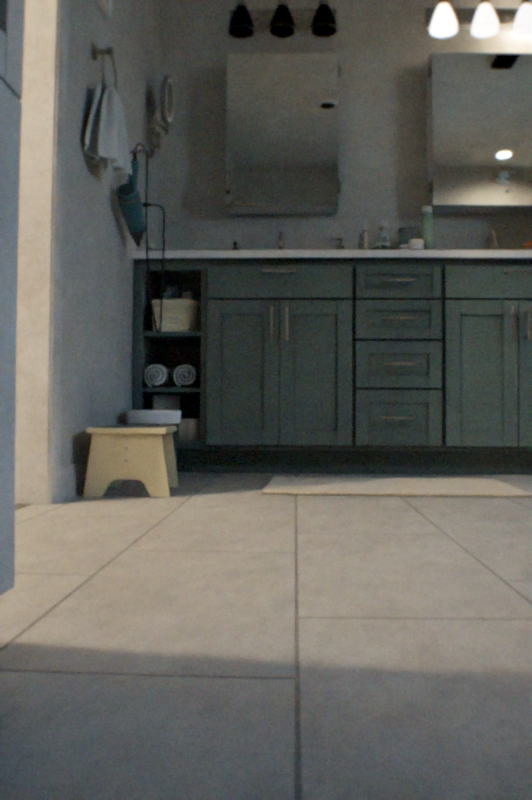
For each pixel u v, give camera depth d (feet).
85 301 7.361
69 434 6.861
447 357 9.241
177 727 1.838
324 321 9.337
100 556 4.033
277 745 1.740
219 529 5.004
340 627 2.721
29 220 6.307
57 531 4.857
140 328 9.474
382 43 11.114
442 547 4.355
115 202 8.544
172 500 6.627
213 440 9.343
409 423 9.270
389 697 2.041
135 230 8.703
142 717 1.896
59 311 6.394
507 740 1.759
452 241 11.016
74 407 7.015
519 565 3.829
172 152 11.216
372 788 1.534
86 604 3.020
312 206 10.716
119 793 1.506
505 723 1.859
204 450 9.717
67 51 6.494
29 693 2.046
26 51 6.337
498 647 2.478
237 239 11.150
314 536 4.740
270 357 9.332
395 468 9.610
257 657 2.381
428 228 9.361
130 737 1.776
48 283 6.290
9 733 1.783
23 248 6.305
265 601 3.097
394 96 11.092
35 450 6.268
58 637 2.569
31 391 6.279
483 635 2.616
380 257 9.240
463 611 2.939
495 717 1.897
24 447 6.273
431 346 9.251
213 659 2.358
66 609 2.938
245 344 9.373
